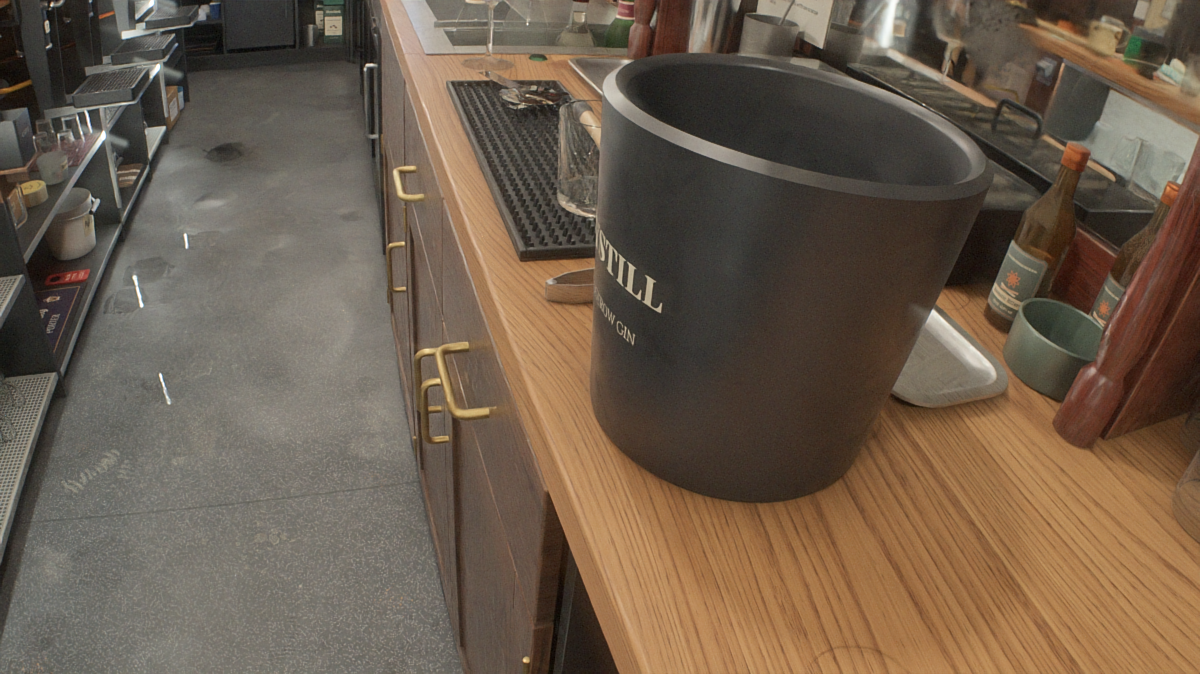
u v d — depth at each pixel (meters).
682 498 0.432
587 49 1.253
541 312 0.574
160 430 1.747
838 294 0.335
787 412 0.383
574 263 0.641
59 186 1.862
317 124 3.550
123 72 1.720
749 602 0.376
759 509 0.431
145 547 1.453
